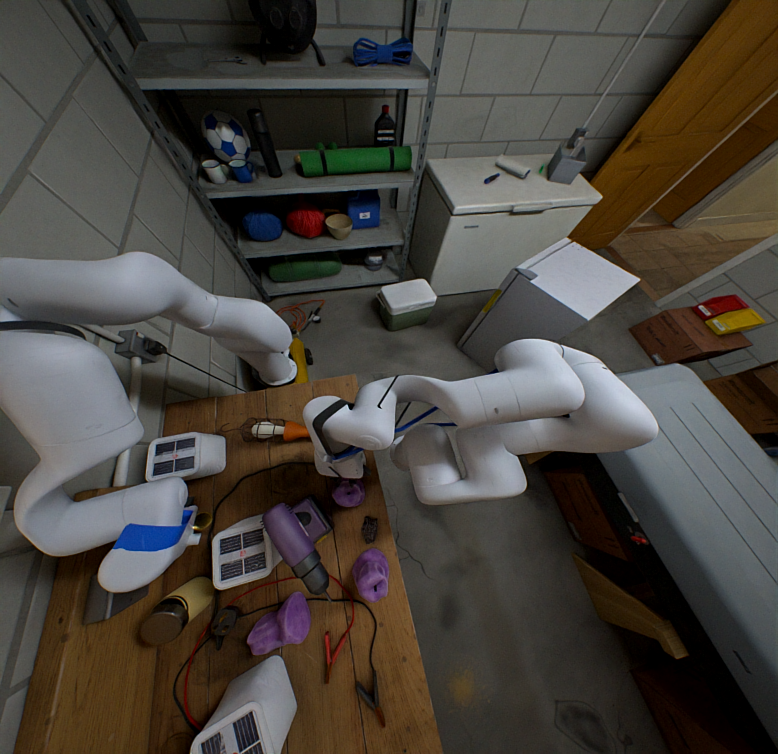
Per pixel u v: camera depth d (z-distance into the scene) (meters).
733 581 0.760
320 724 0.506
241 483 0.688
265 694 0.463
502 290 1.302
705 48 1.206
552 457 1.638
